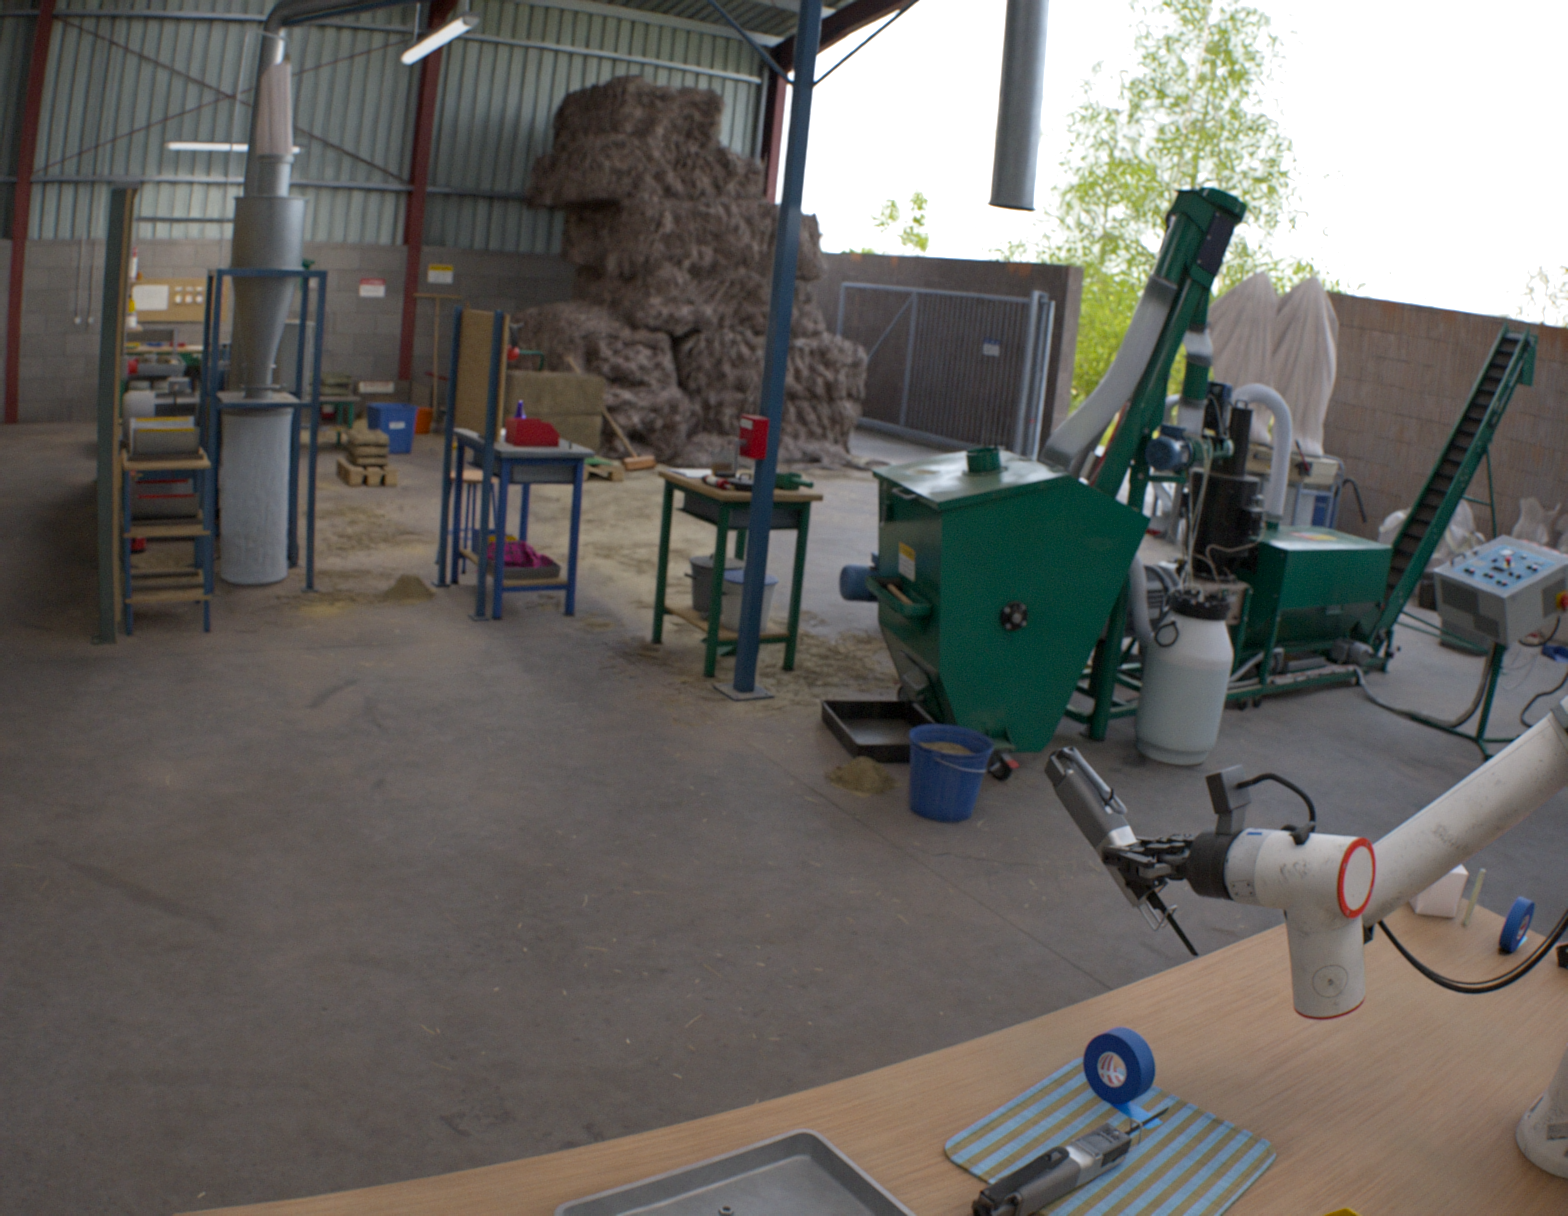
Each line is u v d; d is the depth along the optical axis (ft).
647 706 16.638
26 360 37.956
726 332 41.820
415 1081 8.053
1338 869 3.400
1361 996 3.524
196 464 16.889
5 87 35.455
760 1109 4.055
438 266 45.380
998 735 15.280
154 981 8.614
